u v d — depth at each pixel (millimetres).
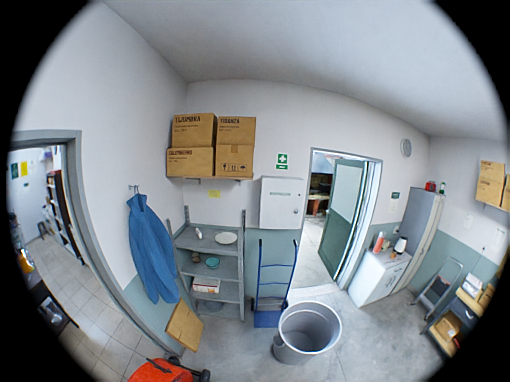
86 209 312
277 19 395
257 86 1124
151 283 658
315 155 4587
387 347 560
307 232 3786
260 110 1179
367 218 1531
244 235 1414
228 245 1127
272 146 1255
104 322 548
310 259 2643
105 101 329
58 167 1062
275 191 1190
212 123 928
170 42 477
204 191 1323
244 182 1318
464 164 634
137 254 552
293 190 1194
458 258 559
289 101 1165
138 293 544
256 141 1241
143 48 397
